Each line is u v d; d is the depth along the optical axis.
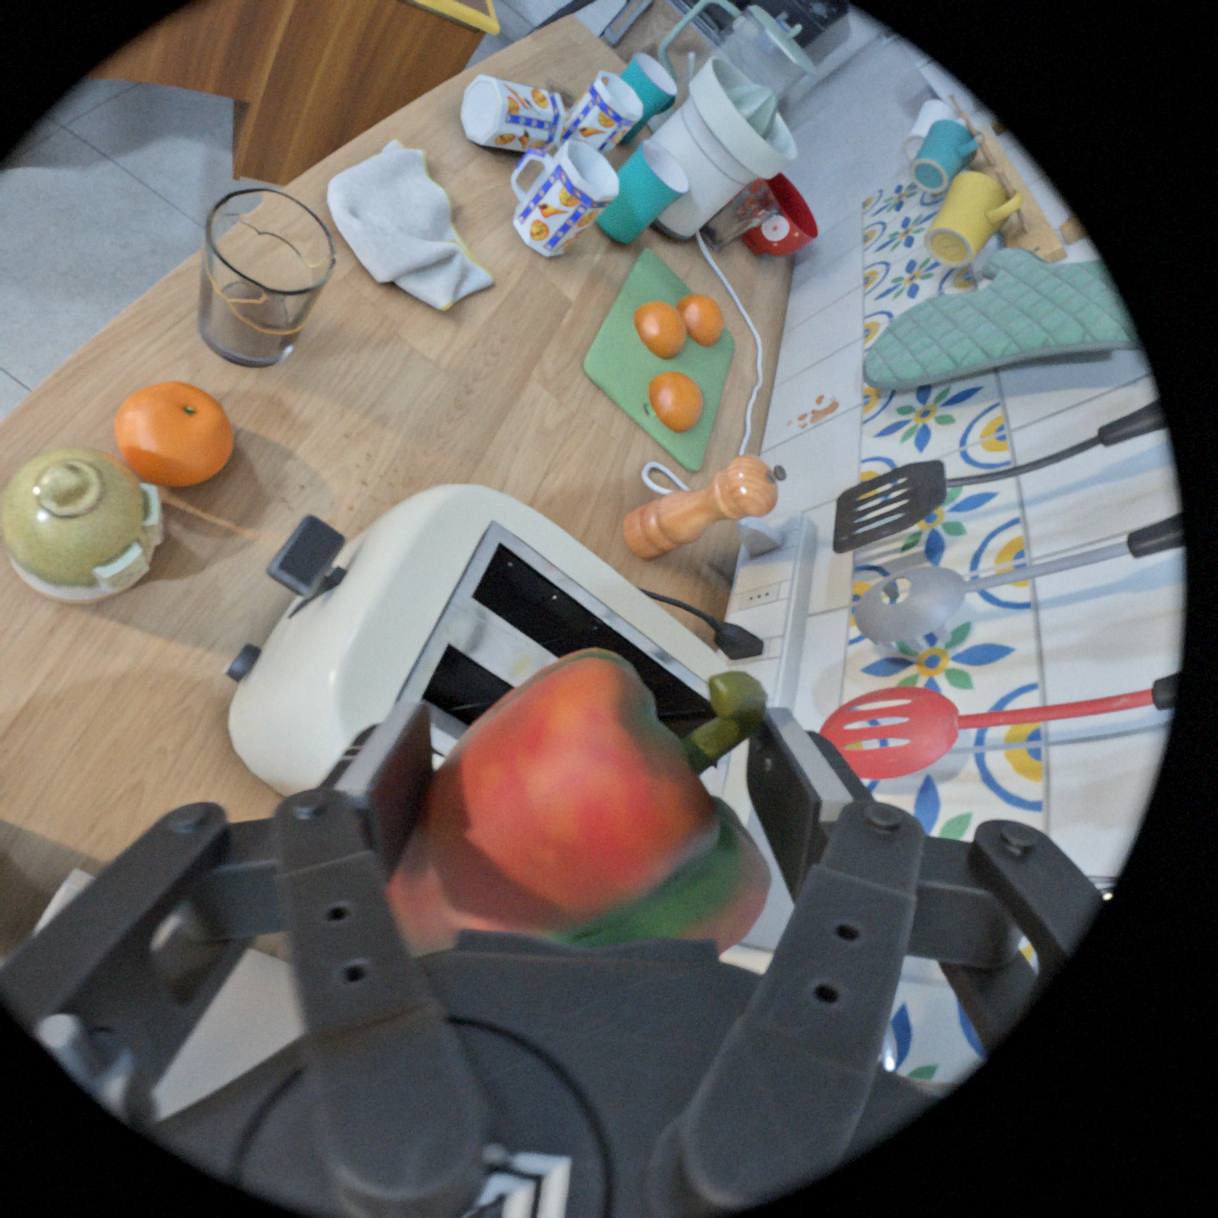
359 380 0.466
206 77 0.922
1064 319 0.390
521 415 0.555
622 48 1.583
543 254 0.635
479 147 0.632
